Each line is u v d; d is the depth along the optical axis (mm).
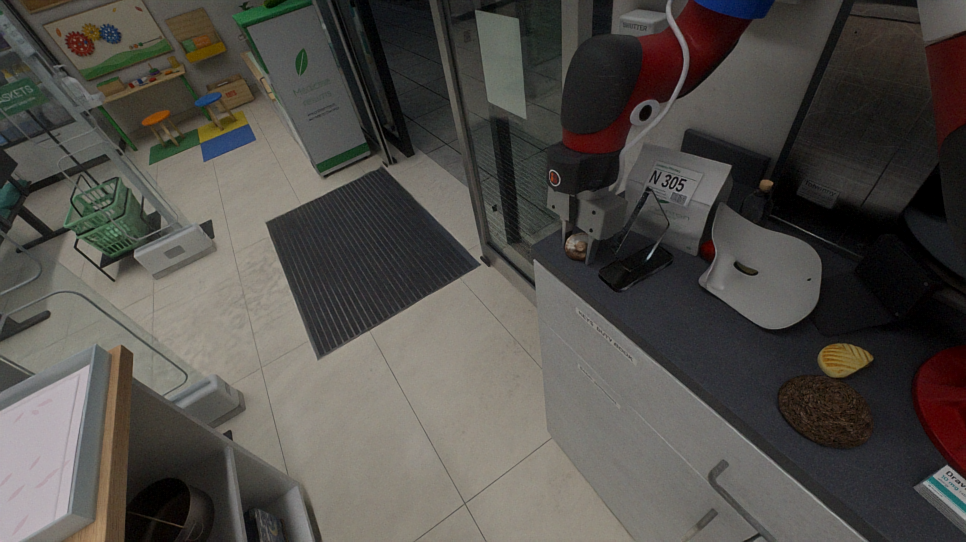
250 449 1517
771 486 455
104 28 3710
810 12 522
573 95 474
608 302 587
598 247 668
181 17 3984
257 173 3161
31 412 667
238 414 1636
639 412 653
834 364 452
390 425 1486
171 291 2298
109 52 3834
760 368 479
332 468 1411
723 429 481
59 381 709
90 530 525
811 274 518
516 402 1461
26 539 513
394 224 2346
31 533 518
